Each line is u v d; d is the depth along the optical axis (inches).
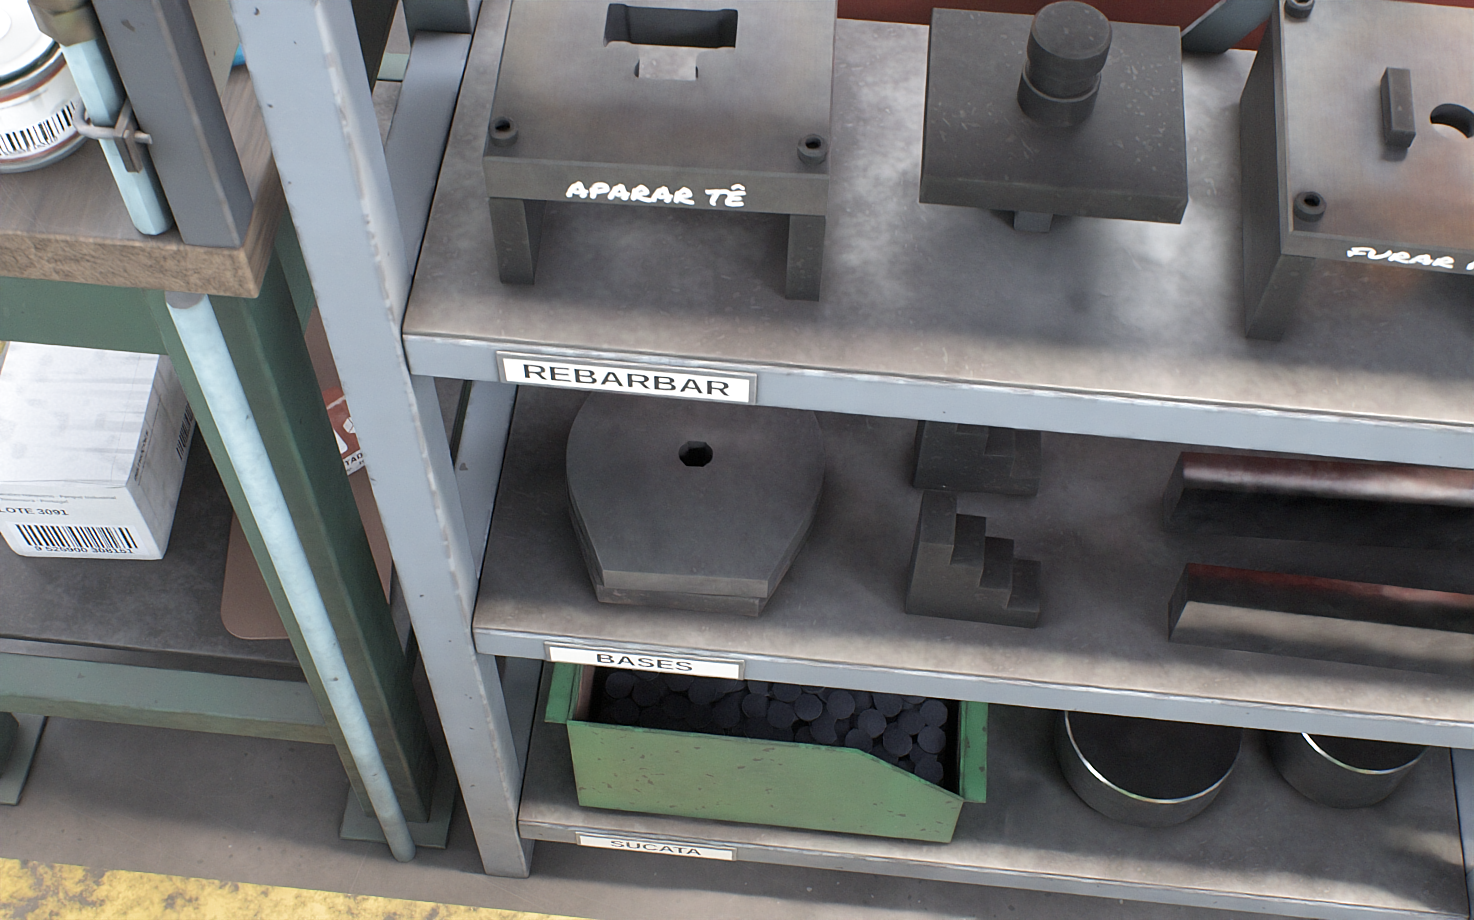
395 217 36.23
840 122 40.62
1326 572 49.73
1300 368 37.04
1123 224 39.07
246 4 29.82
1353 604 46.54
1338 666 48.19
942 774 57.56
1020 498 50.95
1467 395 36.71
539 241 38.43
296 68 30.98
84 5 30.59
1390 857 60.07
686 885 65.06
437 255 38.49
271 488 44.06
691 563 47.51
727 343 37.29
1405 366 37.09
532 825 60.72
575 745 56.10
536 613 48.89
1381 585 46.84
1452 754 62.09
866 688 49.23
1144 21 44.75
